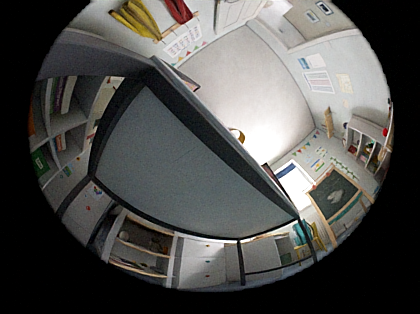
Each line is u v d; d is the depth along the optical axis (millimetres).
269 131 1960
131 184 278
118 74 89
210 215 338
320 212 463
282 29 1164
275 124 1910
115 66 74
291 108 1794
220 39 1389
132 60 89
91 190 485
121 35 336
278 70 1554
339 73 567
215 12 636
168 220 386
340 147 1075
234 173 247
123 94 150
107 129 175
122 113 188
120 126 205
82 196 342
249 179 213
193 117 166
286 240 575
